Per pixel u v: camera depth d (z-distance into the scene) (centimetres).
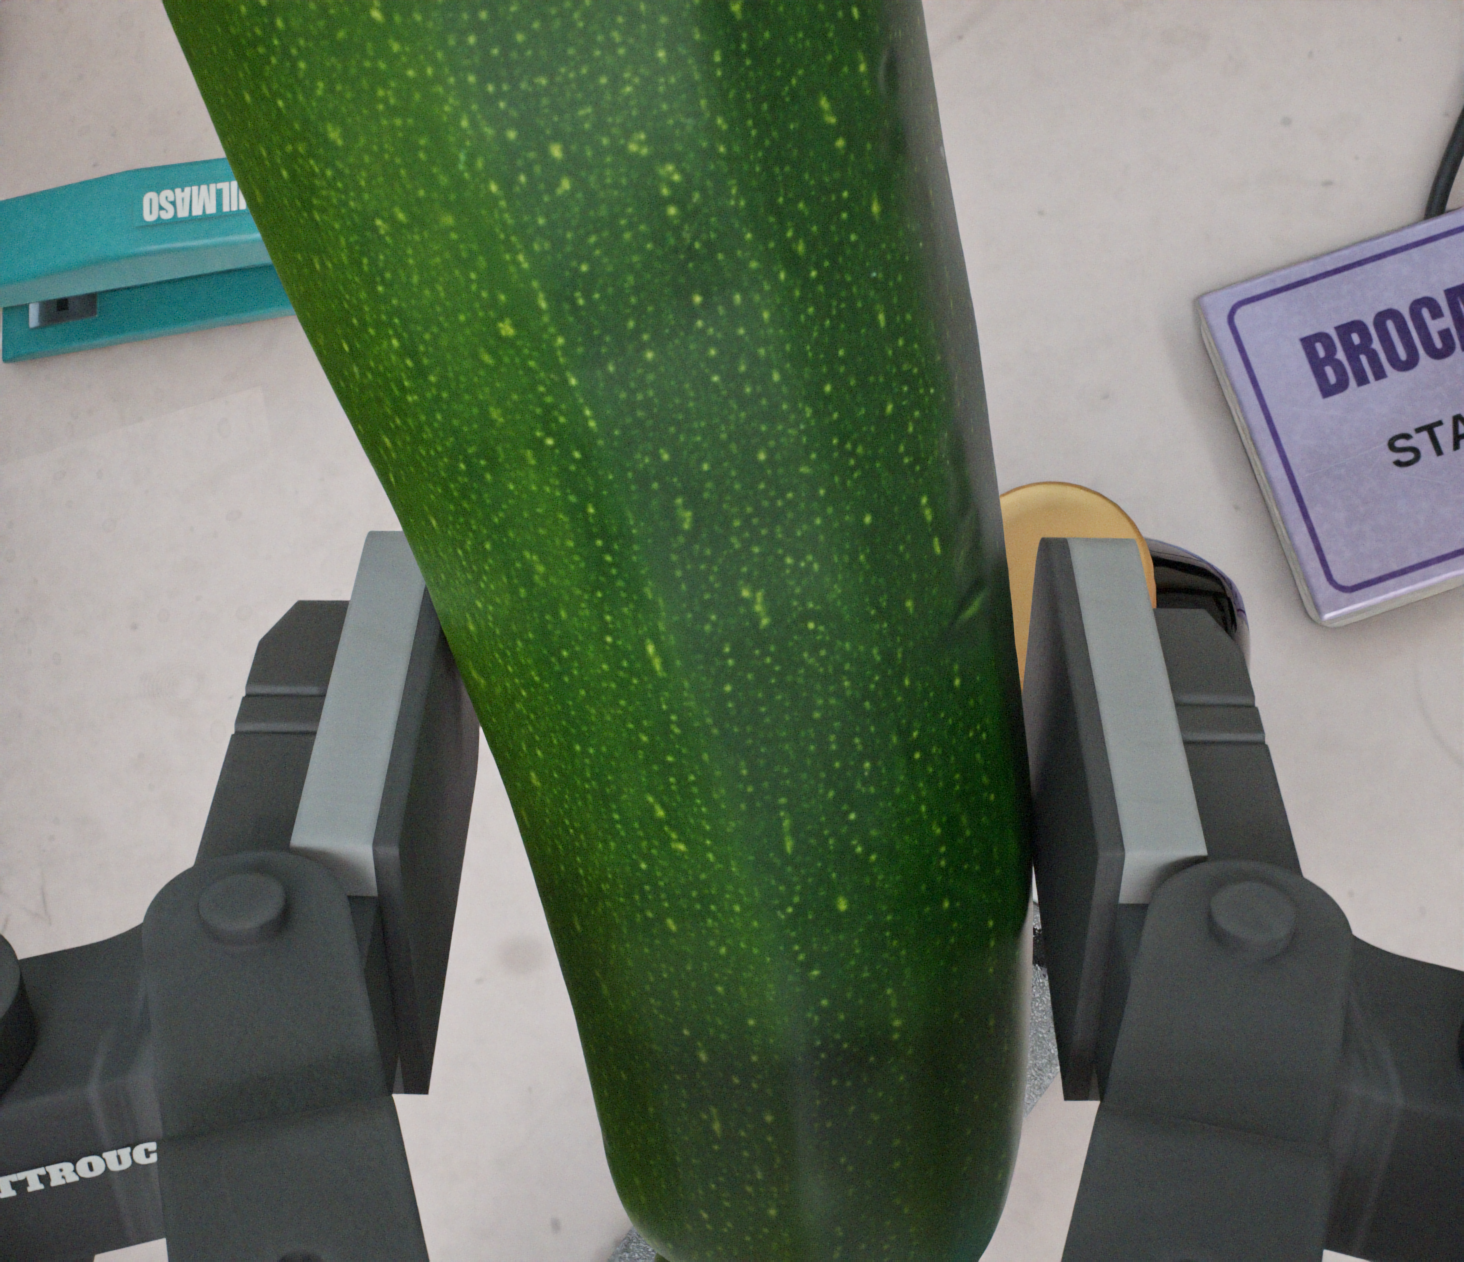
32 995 13.1
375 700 14.7
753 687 14.2
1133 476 48.7
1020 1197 46.0
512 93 12.4
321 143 12.9
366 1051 12.2
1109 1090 12.0
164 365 53.2
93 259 49.6
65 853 51.1
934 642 14.7
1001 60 51.1
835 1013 15.3
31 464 53.2
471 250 12.9
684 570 13.8
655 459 13.5
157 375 53.1
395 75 12.4
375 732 14.5
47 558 52.7
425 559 14.9
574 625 14.2
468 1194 48.0
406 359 13.6
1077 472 48.9
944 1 51.7
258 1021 12.3
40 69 55.5
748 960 15.1
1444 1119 12.5
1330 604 46.0
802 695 14.3
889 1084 15.7
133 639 51.9
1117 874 13.7
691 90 12.5
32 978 13.2
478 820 49.6
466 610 14.8
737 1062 15.6
